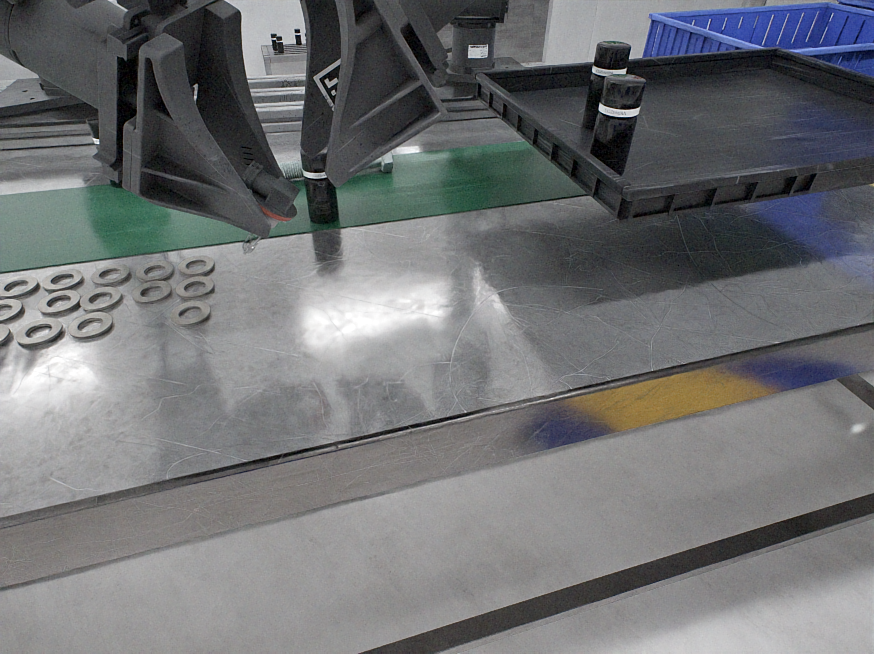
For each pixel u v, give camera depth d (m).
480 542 1.163
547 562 1.131
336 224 0.549
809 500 1.252
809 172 0.409
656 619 1.047
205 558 1.131
